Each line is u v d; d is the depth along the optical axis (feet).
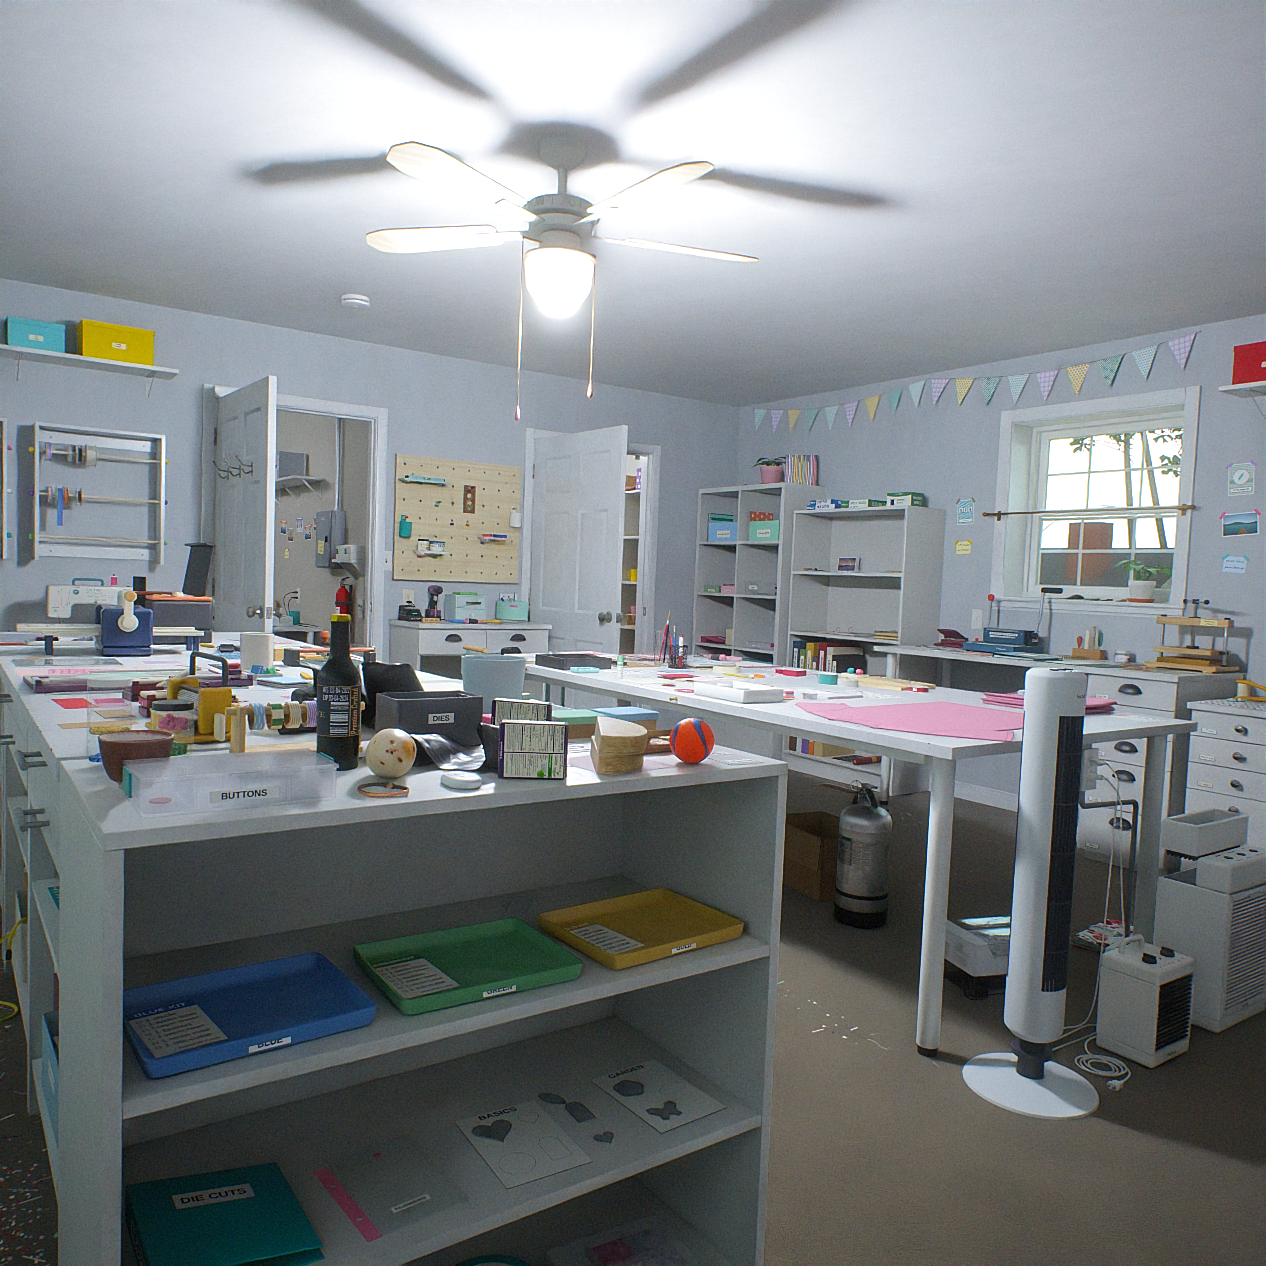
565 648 19.546
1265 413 14.224
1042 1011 7.506
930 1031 8.140
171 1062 3.327
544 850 5.521
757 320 15.686
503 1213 4.033
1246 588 14.446
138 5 7.456
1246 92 8.091
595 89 8.465
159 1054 3.460
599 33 7.592
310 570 23.278
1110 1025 8.321
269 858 4.651
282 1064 3.463
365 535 20.305
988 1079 7.722
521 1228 5.226
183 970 4.216
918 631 18.514
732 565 23.492
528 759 4.124
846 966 10.042
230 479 16.226
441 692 5.047
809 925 11.212
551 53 7.910
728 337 16.846
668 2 7.149
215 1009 3.838
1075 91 8.183
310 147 9.864
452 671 19.639
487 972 4.297
